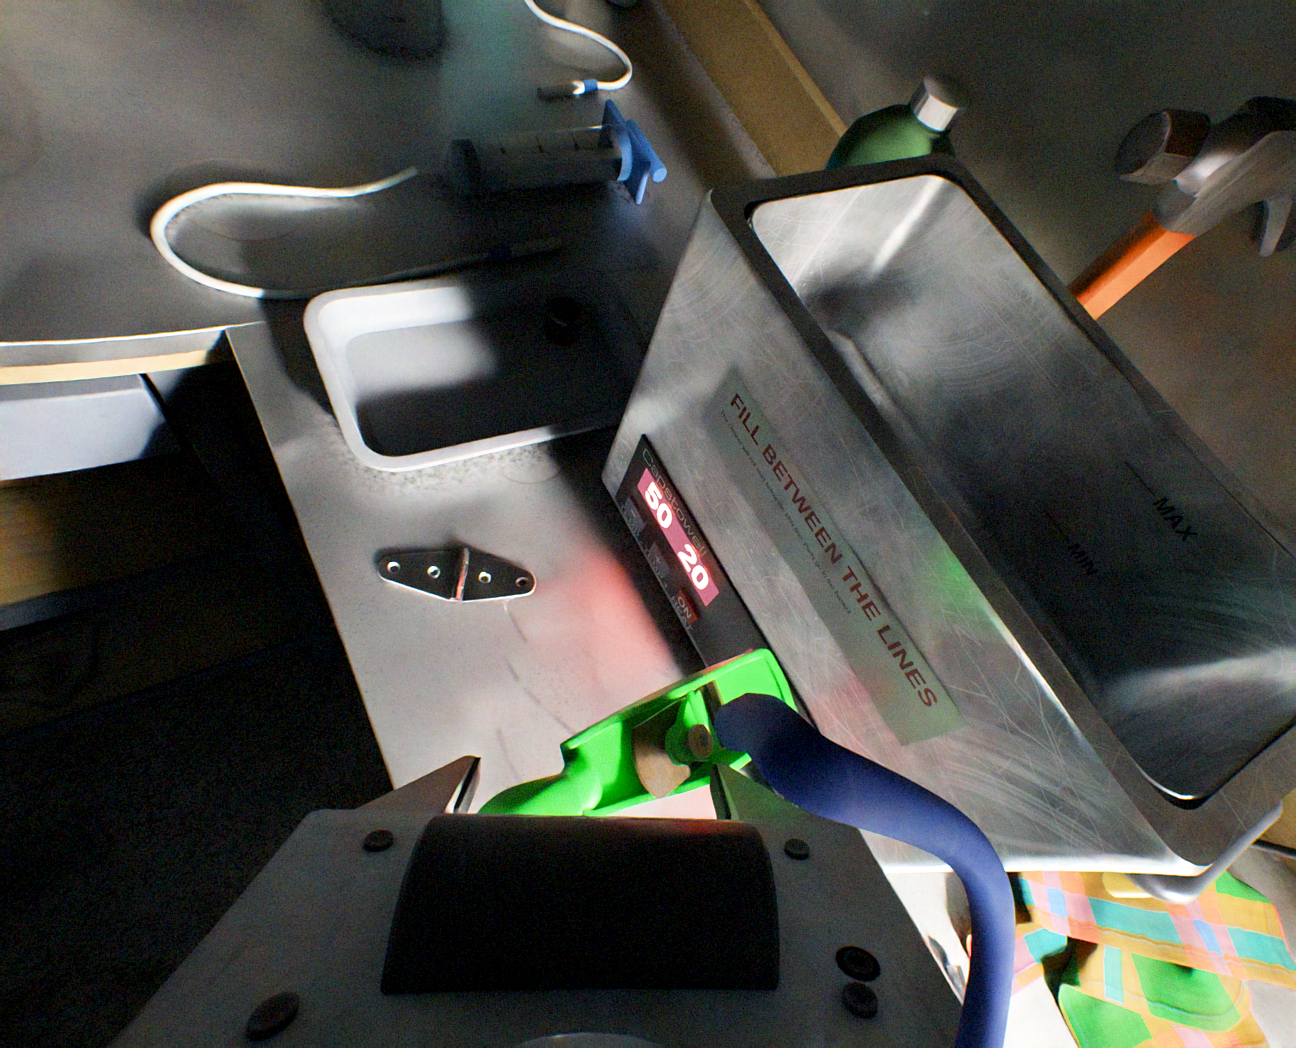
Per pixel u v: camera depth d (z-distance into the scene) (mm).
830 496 316
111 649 1044
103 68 588
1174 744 310
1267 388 513
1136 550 380
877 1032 121
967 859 77
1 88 554
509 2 795
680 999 123
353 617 456
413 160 649
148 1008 119
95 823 1079
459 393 549
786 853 167
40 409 533
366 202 611
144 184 554
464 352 567
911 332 452
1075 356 372
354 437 479
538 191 680
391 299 544
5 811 1069
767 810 213
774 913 130
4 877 1044
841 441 298
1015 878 487
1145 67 523
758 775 488
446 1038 113
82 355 496
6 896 1037
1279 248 443
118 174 551
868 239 415
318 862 151
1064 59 560
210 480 842
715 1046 115
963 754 303
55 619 1003
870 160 554
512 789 221
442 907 124
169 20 630
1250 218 497
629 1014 119
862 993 126
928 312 437
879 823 58
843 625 341
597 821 145
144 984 1026
